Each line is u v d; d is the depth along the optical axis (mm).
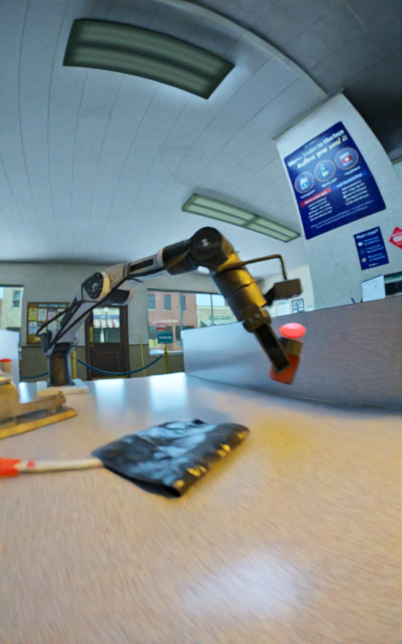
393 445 149
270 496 135
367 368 288
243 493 144
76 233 3319
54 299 4341
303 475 155
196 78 969
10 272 3771
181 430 268
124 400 470
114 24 381
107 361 4856
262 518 110
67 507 108
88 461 181
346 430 222
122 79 919
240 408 389
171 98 1201
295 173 1533
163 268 335
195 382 680
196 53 736
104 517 107
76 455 199
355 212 1135
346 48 461
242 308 305
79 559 60
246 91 1134
